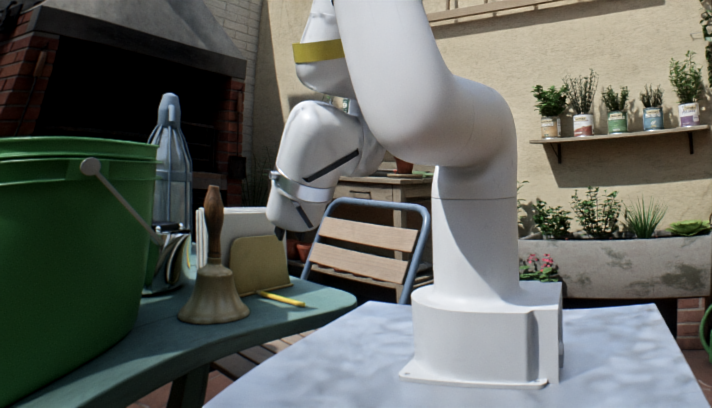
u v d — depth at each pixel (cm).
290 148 50.9
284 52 381.3
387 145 36.8
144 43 236.0
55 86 229.8
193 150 294.9
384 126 36.4
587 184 253.2
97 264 35.5
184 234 53.0
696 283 185.5
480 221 41.4
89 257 35.1
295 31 381.6
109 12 220.0
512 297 40.2
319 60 52.5
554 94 258.0
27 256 32.8
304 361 36.9
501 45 298.2
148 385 33.5
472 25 310.7
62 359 33.6
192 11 285.1
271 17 400.7
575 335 47.0
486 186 42.6
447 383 34.4
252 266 56.3
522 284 46.4
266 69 386.6
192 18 281.5
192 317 42.0
